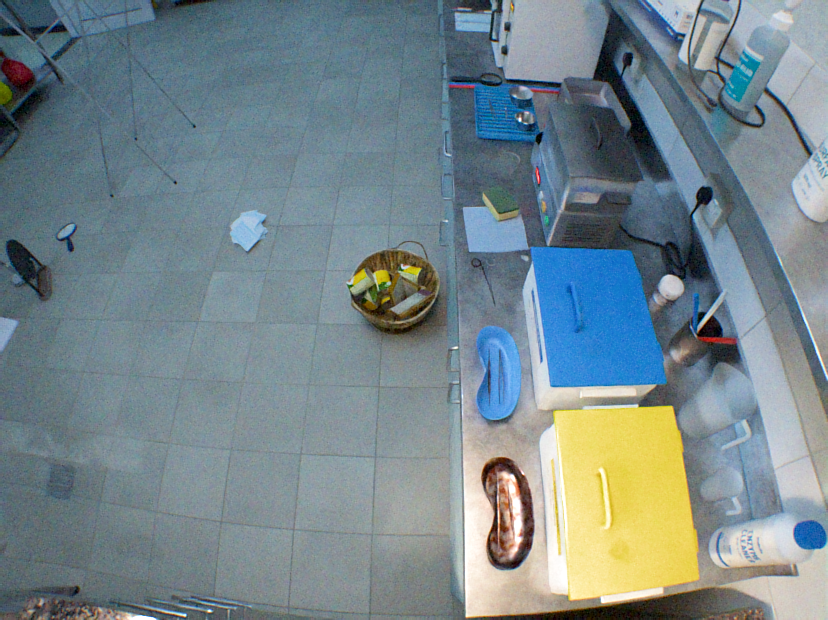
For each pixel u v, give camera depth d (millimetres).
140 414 1784
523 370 951
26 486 1566
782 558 553
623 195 948
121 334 1991
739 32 788
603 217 1012
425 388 1884
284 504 1622
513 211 1153
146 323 2026
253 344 1979
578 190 942
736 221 893
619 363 800
